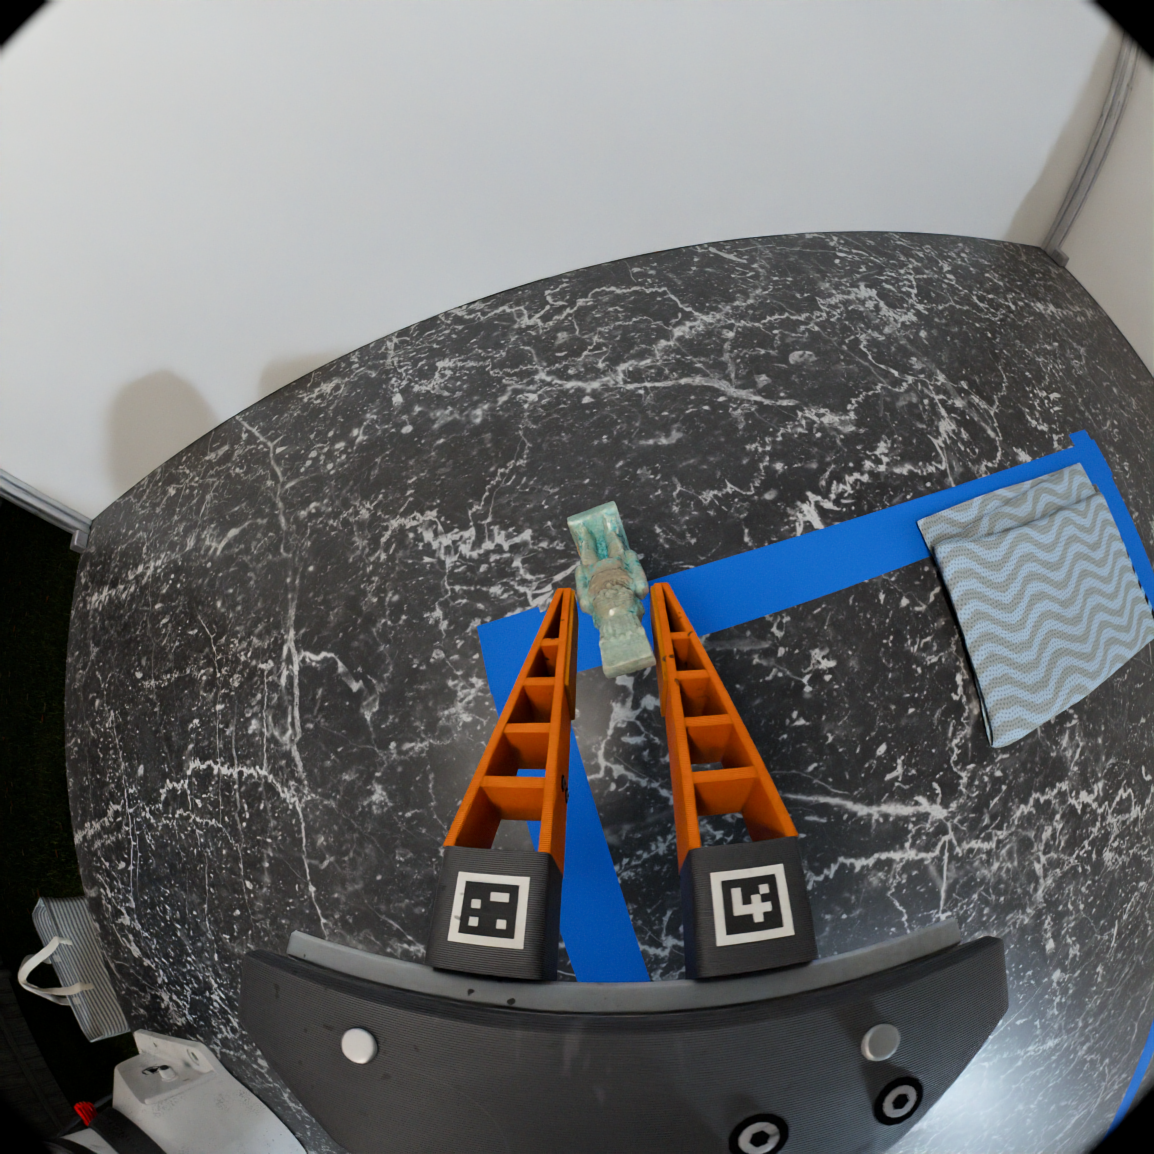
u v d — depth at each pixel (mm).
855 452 226
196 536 288
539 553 235
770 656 199
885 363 243
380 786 206
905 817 161
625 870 178
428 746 210
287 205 191
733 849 64
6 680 1436
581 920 172
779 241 298
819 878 161
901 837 158
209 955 177
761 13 117
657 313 281
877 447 225
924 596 194
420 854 192
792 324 263
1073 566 169
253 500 286
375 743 214
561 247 289
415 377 295
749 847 63
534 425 263
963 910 135
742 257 294
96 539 329
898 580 199
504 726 91
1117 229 148
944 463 214
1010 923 122
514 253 284
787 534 217
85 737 250
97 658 274
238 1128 91
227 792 216
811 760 180
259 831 205
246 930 183
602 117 195
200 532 289
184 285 203
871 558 205
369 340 318
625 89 176
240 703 234
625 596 115
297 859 197
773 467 230
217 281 215
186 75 79
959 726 169
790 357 254
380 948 176
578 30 134
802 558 211
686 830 69
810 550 212
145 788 225
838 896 155
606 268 307
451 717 213
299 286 250
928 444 220
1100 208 154
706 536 224
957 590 179
